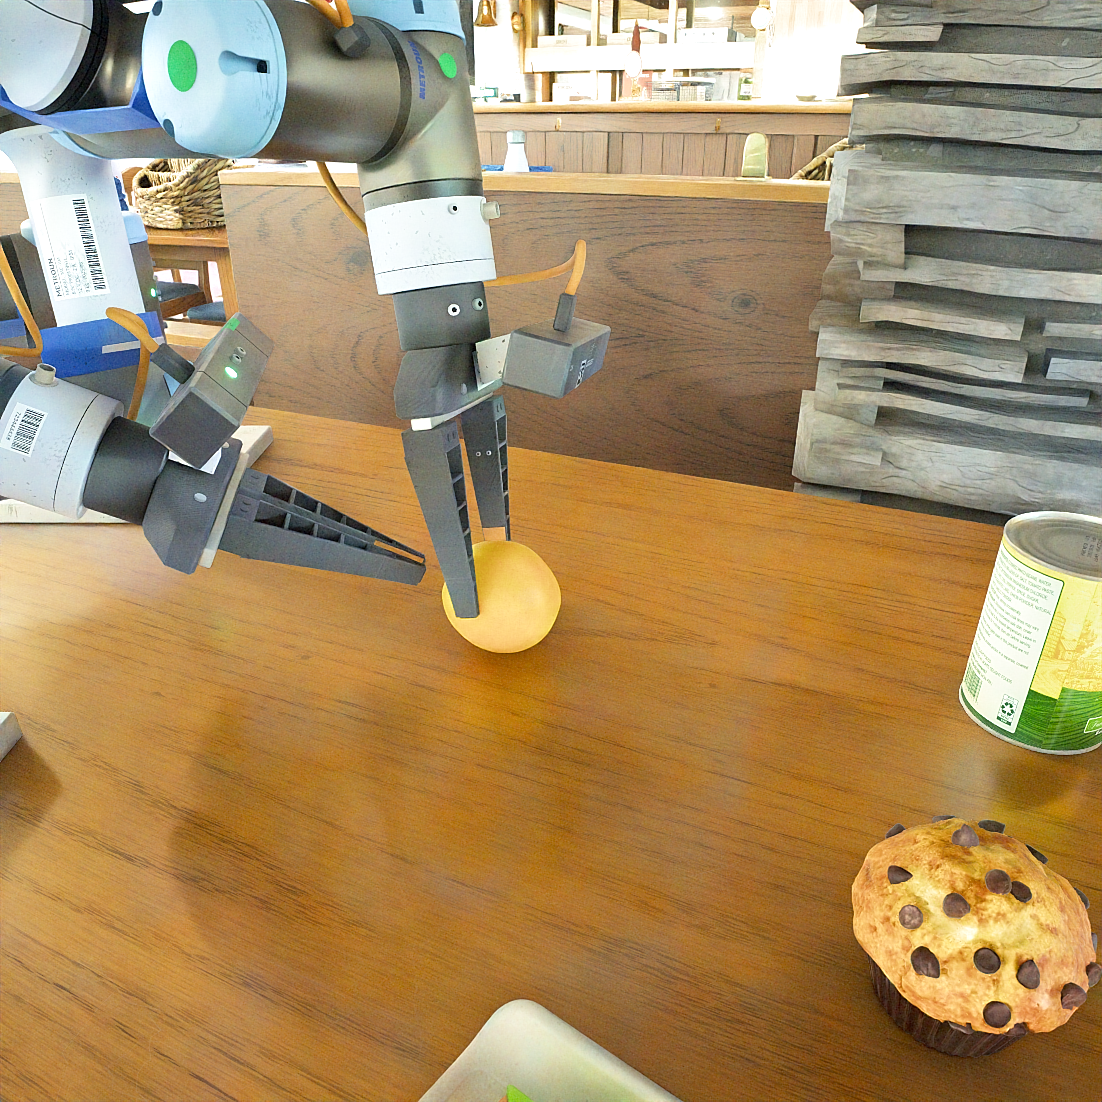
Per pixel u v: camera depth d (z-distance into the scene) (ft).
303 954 1.036
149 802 1.268
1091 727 1.335
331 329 4.971
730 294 3.934
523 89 13.317
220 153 1.080
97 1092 0.876
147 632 1.693
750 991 0.990
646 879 1.142
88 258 1.496
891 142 2.223
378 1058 0.918
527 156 14.038
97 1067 0.901
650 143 13.142
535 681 1.548
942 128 2.060
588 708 1.477
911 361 2.341
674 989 0.994
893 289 2.348
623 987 0.997
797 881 1.136
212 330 5.584
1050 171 2.088
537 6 18.607
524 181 4.110
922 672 1.567
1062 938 0.821
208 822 1.233
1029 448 2.389
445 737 1.408
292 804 1.268
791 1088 0.886
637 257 4.041
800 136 12.189
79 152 1.365
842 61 2.094
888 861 0.931
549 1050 0.877
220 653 1.627
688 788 1.299
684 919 1.083
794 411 4.043
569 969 1.019
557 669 1.581
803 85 16.508
